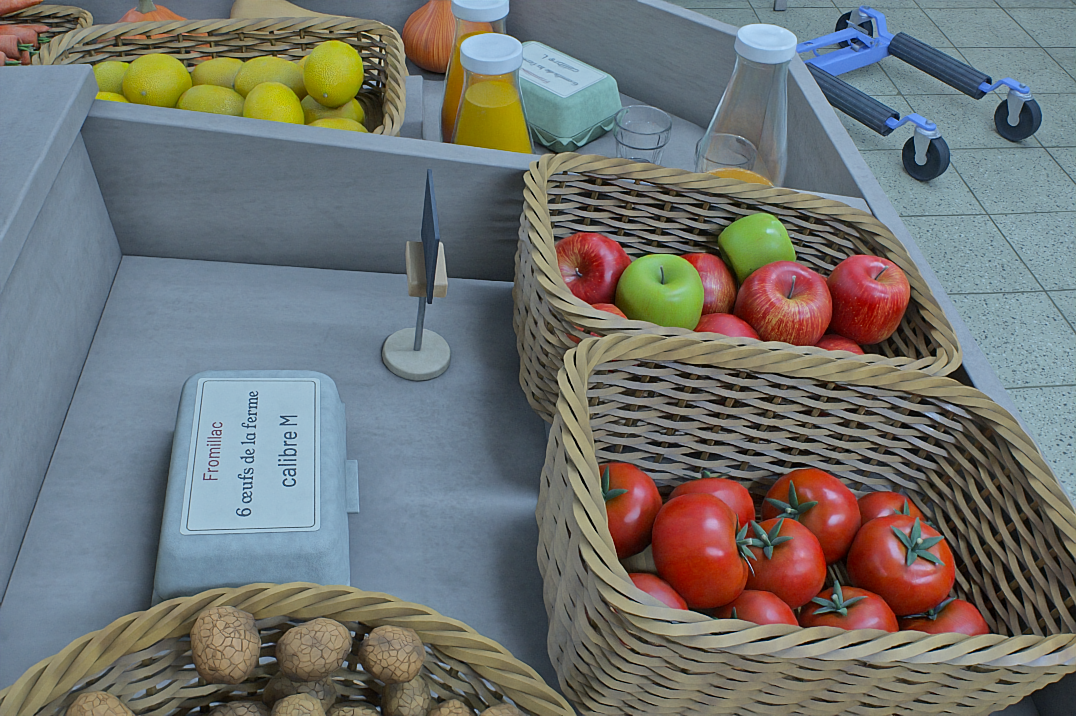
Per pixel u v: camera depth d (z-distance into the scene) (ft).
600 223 2.723
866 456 2.264
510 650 1.961
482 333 2.649
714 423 2.126
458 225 2.680
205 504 1.812
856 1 10.704
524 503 2.244
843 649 1.530
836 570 2.205
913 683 1.698
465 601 2.026
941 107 9.006
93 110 2.351
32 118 2.154
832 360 2.087
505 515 2.209
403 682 1.522
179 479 1.846
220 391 2.023
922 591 1.926
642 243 2.789
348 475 2.073
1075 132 8.764
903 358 2.215
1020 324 6.768
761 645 1.492
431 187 2.235
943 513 2.452
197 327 2.477
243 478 1.871
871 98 8.251
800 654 1.507
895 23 10.321
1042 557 1.957
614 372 2.151
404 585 2.029
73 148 2.315
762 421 2.142
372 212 2.622
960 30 10.258
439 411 2.409
